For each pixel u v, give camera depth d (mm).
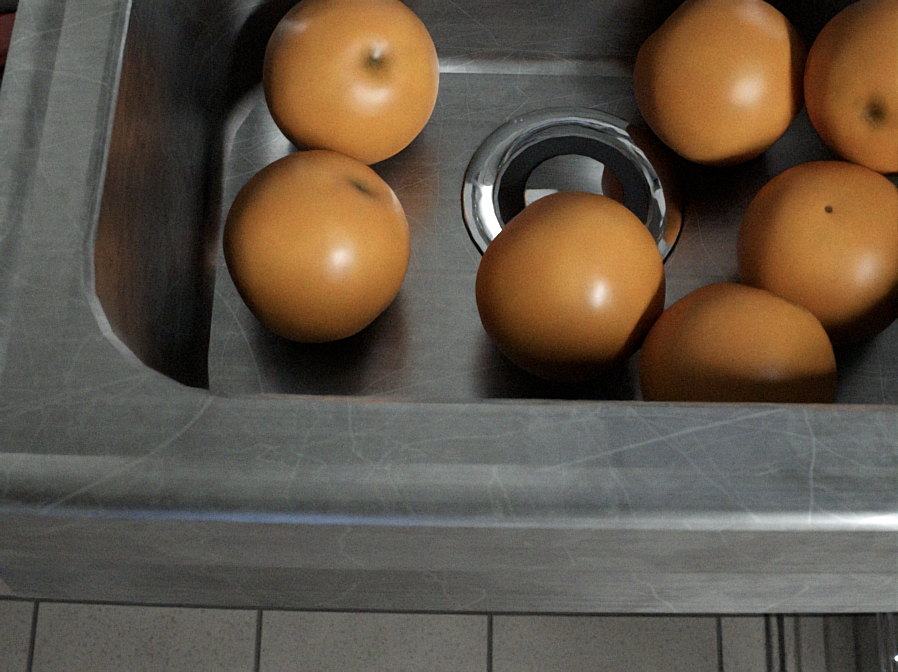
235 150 620
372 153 581
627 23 619
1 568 482
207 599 507
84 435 433
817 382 505
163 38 545
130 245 502
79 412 436
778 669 1283
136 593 503
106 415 436
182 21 567
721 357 499
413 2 610
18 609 1296
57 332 447
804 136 627
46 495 423
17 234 461
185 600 509
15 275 455
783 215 541
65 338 447
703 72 562
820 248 533
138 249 511
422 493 425
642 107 593
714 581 479
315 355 580
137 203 510
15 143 474
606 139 624
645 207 610
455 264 598
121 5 501
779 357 498
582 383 576
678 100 571
